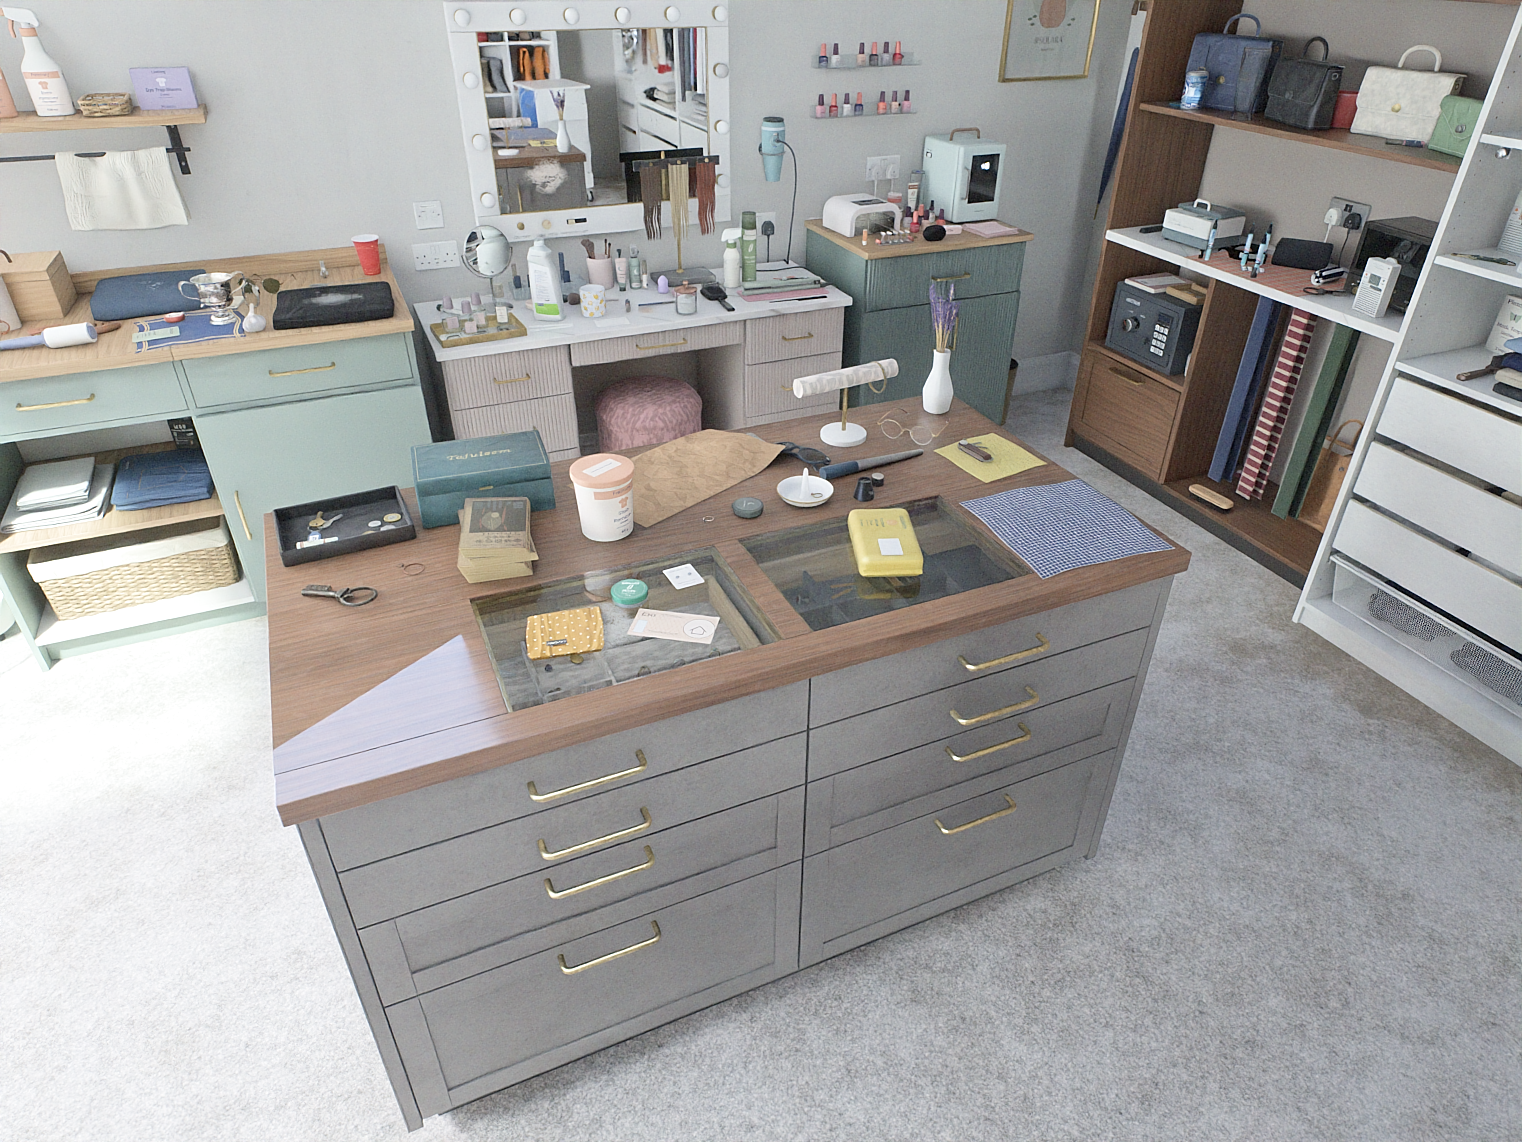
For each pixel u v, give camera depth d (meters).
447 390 2.998
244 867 2.254
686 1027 1.939
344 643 1.493
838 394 3.589
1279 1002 2.001
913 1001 1.992
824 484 1.906
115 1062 1.865
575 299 3.268
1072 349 4.639
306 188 3.015
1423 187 2.994
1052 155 4.067
